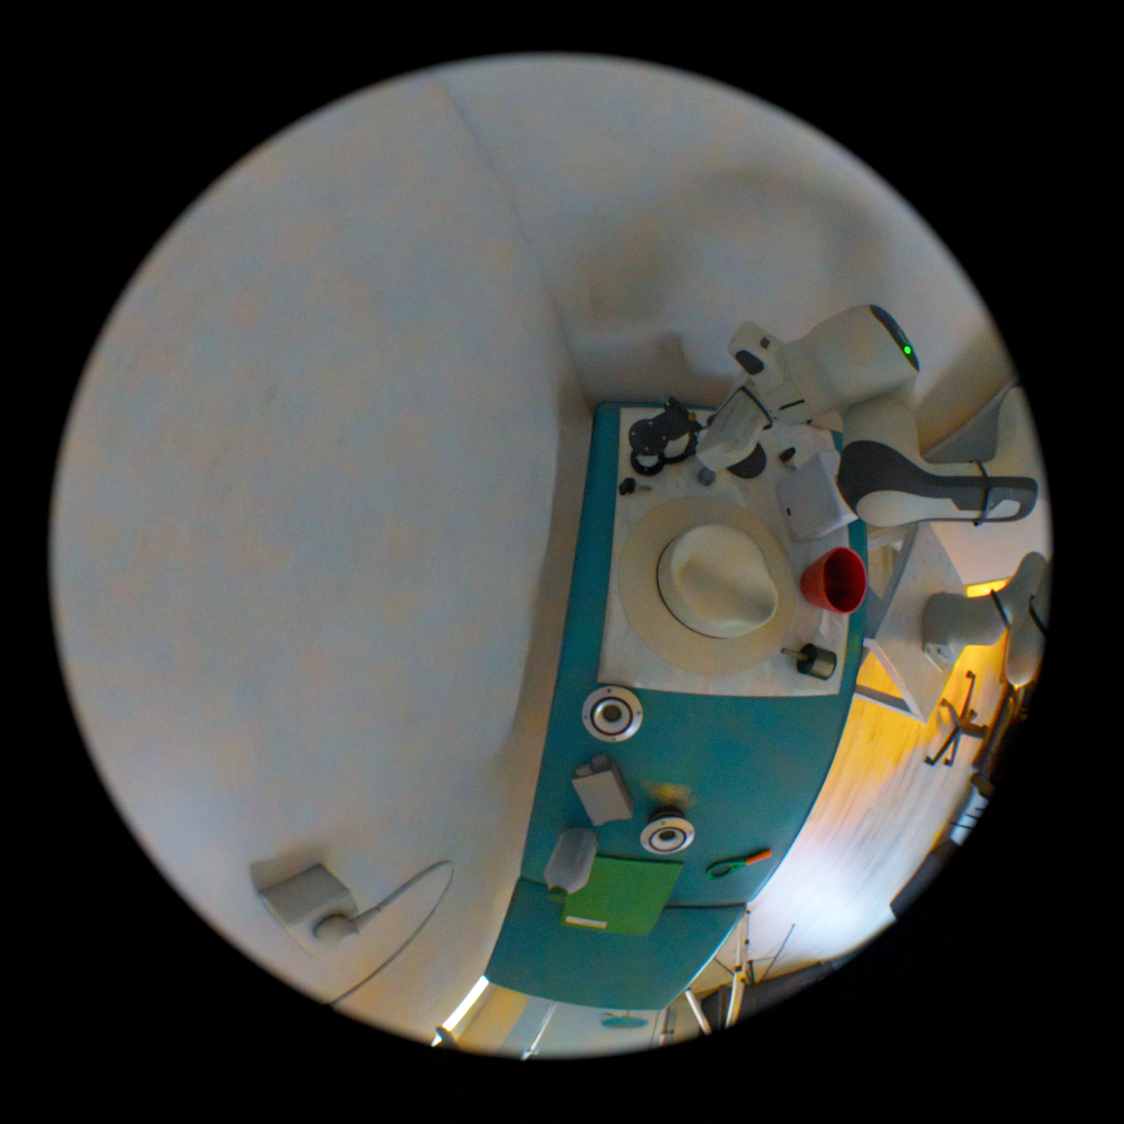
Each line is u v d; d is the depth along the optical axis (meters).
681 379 0.609
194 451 0.065
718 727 0.420
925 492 0.104
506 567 0.430
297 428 0.124
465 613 0.336
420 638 0.261
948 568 0.274
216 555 0.087
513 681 0.501
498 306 0.295
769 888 0.570
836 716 0.339
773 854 0.296
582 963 0.256
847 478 0.177
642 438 0.451
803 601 0.407
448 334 0.230
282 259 0.062
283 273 0.069
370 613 0.201
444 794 0.298
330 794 0.142
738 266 0.267
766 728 0.389
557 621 0.746
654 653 0.477
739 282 0.298
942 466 0.085
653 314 0.440
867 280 0.134
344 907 0.076
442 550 0.284
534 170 0.172
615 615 0.509
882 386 0.115
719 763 0.403
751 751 0.388
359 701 0.188
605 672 0.496
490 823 0.441
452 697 0.318
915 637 0.305
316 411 0.133
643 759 0.448
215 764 0.063
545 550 0.592
